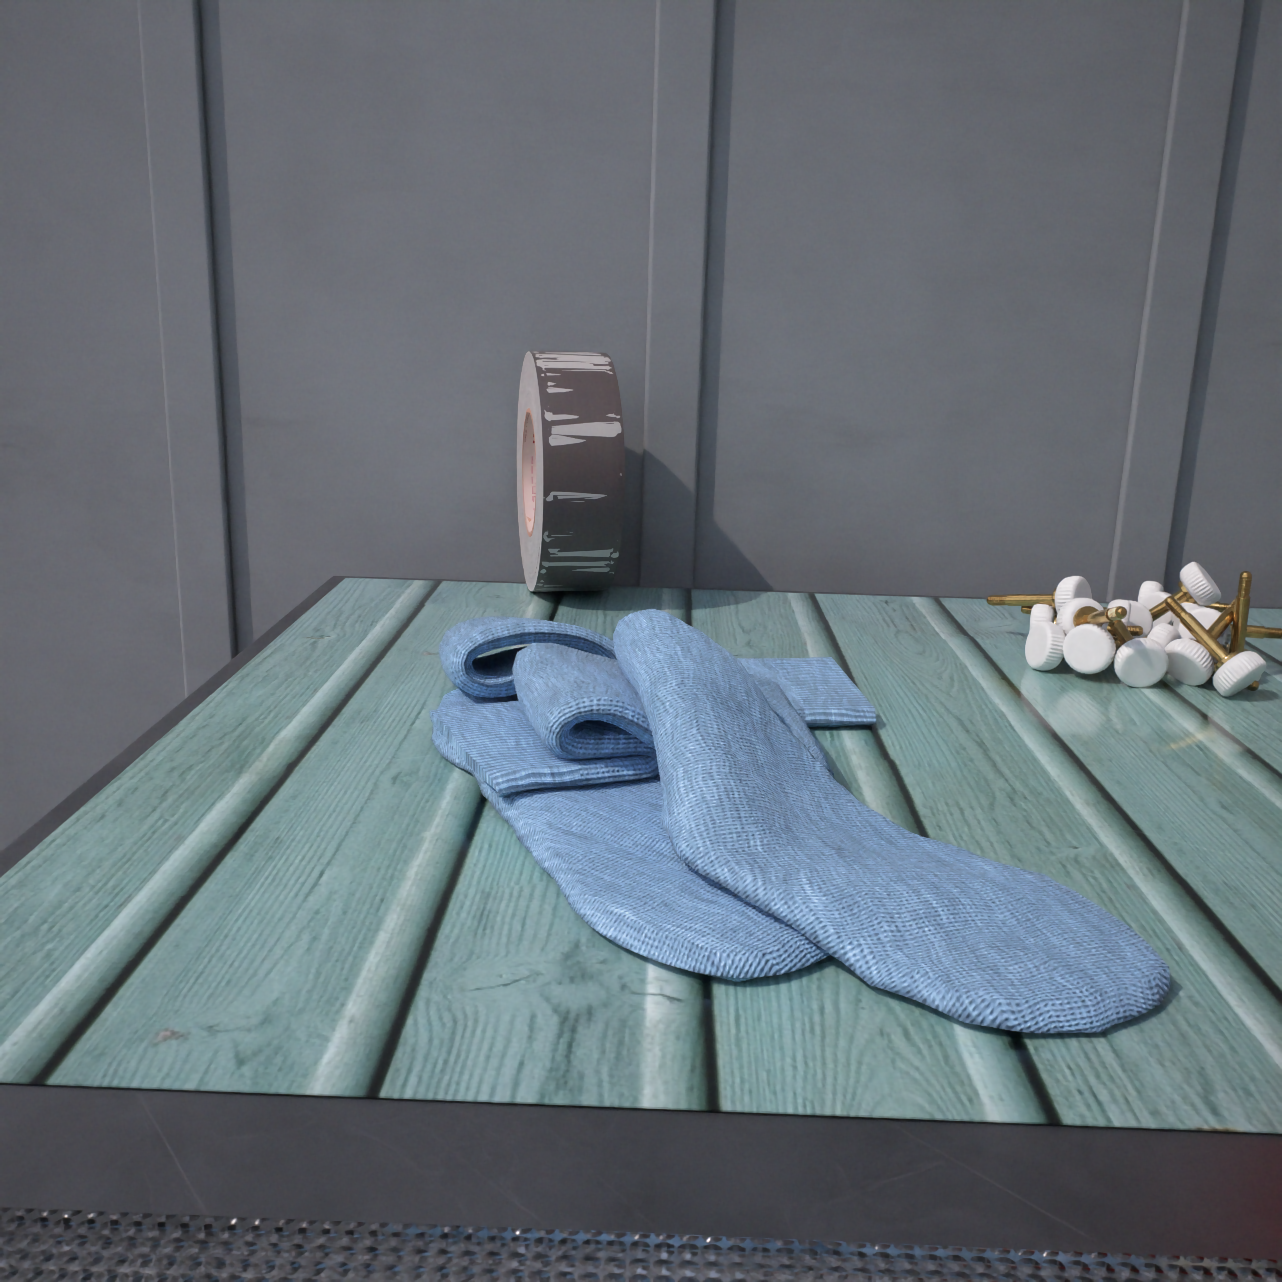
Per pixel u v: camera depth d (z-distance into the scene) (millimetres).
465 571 816
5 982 314
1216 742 514
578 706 416
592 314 772
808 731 457
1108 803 448
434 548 813
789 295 767
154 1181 248
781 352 775
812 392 781
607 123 743
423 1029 299
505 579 817
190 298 768
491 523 808
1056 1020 303
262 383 788
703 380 781
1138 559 797
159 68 735
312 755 470
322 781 446
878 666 606
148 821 409
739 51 732
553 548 674
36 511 812
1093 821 432
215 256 768
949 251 758
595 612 691
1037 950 327
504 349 779
